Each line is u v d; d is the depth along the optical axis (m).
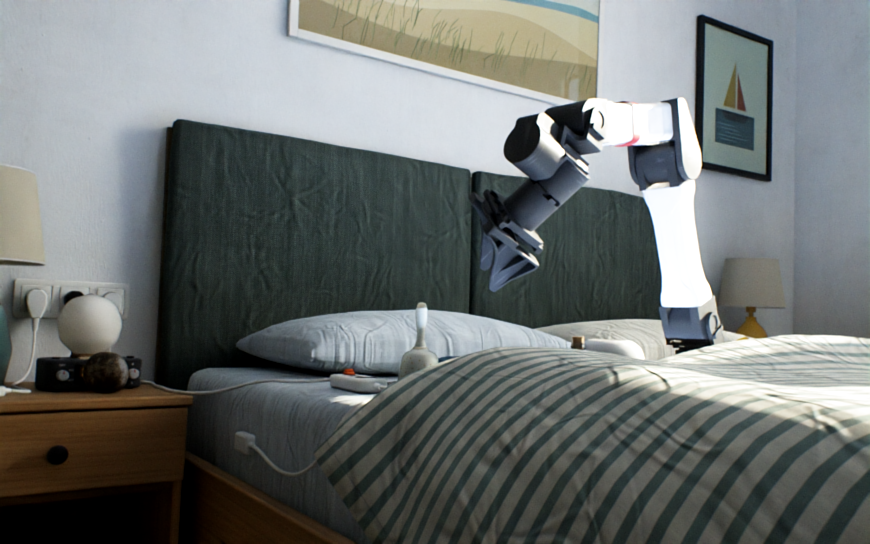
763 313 3.028
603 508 0.525
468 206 2.162
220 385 1.485
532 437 0.616
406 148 2.136
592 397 0.621
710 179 2.872
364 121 2.064
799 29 3.190
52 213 1.643
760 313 3.018
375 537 0.708
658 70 2.728
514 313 2.233
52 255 1.641
